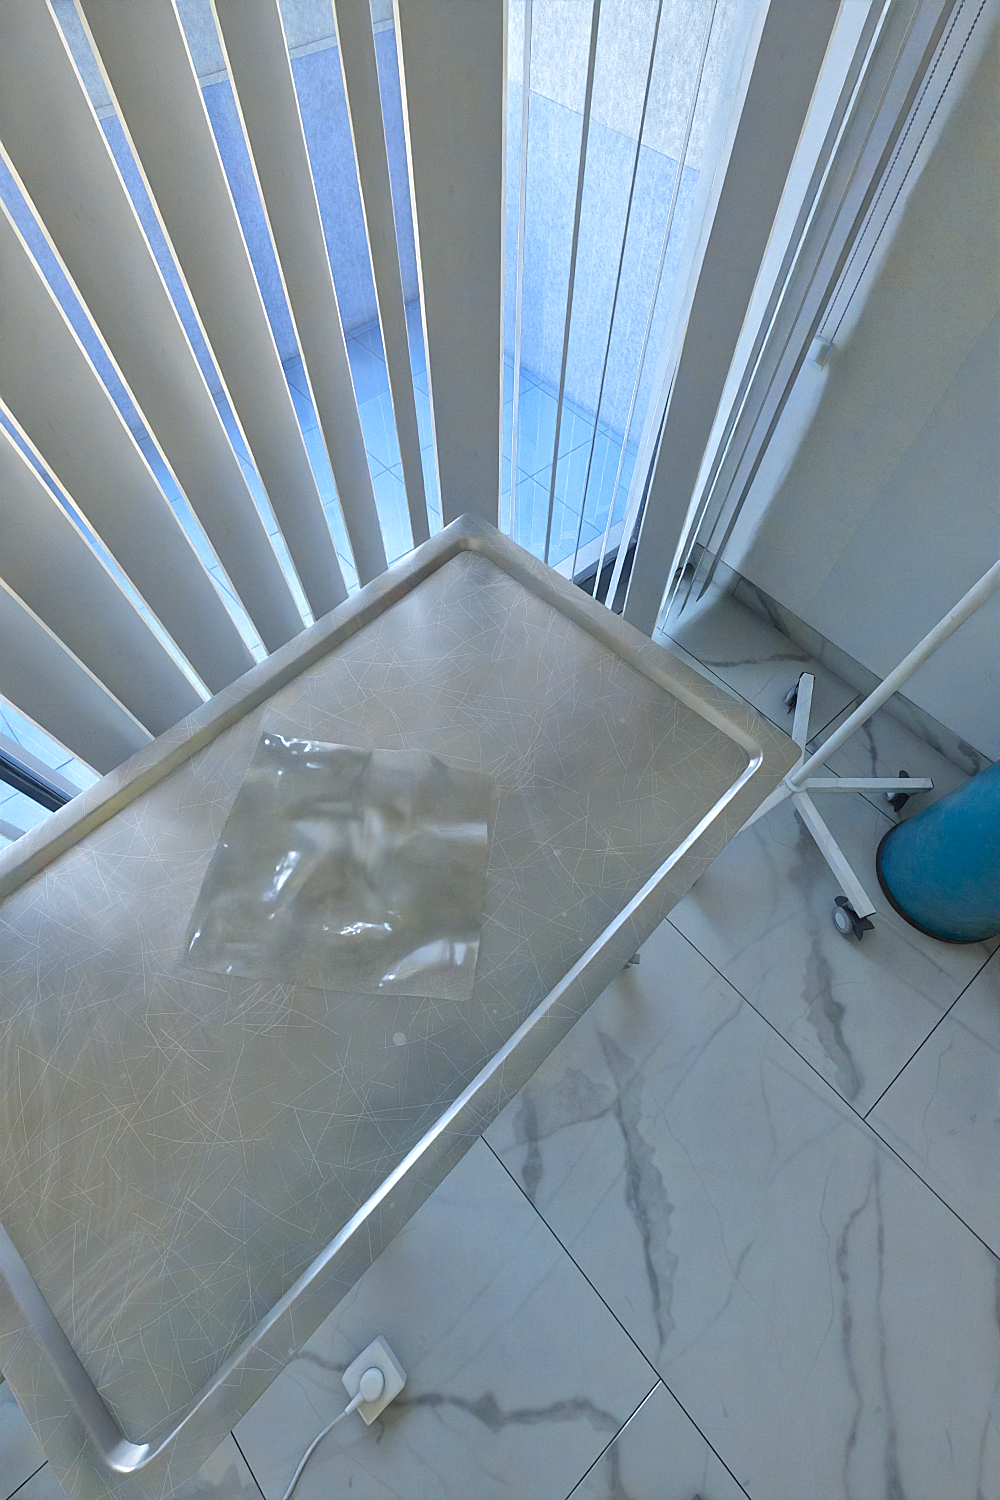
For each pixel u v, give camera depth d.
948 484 1.317
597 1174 1.288
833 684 1.811
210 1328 0.456
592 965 0.553
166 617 0.692
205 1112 0.515
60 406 0.507
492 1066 0.521
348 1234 0.469
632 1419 1.126
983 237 1.059
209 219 0.492
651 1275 1.216
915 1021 1.417
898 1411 1.132
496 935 0.578
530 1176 1.287
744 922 1.513
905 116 0.985
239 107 0.439
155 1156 0.502
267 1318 0.454
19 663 0.627
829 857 1.471
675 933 1.501
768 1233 1.246
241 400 0.586
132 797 0.635
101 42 0.382
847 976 1.459
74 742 0.724
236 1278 0.468
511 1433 1.118
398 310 0.653
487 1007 0.551
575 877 0.602
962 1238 1.243
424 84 0.542
